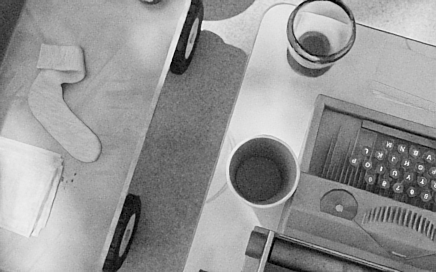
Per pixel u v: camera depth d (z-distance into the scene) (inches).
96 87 55.35
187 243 62.59
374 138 34.14
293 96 35.00
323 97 33.78
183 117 64.46
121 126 54.83
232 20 65.95
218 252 33.77
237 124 34.79
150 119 51.06
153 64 55.63
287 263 28.93
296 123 34.77
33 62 55.73
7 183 53.61
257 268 29.86
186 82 65.00
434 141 33.22
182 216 62.98
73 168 54.31
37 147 54.40
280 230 31.08
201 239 33.88
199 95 64.79
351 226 30.14
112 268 56.45
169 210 63.08
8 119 54.99
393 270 28.67
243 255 33.74
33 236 53.48
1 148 53.87
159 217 62.98
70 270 53.04
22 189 53.52
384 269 28.75
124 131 54.76
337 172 33.53
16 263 53.16
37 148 54.36
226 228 33.95
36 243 53.39
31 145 54.63
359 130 33.86
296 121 34.79
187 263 33.69
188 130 64.26
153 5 56.43
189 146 64.02
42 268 53.08
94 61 55.70
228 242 33.84
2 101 55.23
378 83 35.00
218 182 34.32
